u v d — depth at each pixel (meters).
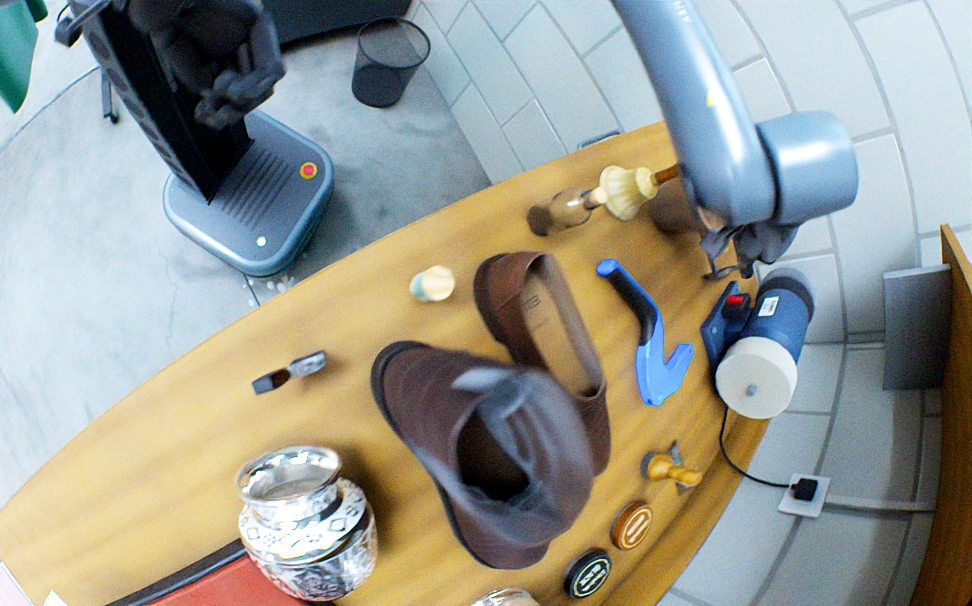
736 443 0.556
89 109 0.650
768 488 0.429
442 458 0.148
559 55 0.856
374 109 1.234
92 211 0.701
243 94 0.166
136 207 0.801
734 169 0.168
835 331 0.572
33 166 0.502
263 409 0.256
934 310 0.238
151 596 0.137
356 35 1.212
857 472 0.304
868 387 0.409
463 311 0.350
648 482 0.462
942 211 0.235
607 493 0.420
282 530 0.174
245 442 0.244
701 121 0.174
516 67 0.999
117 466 0.175
